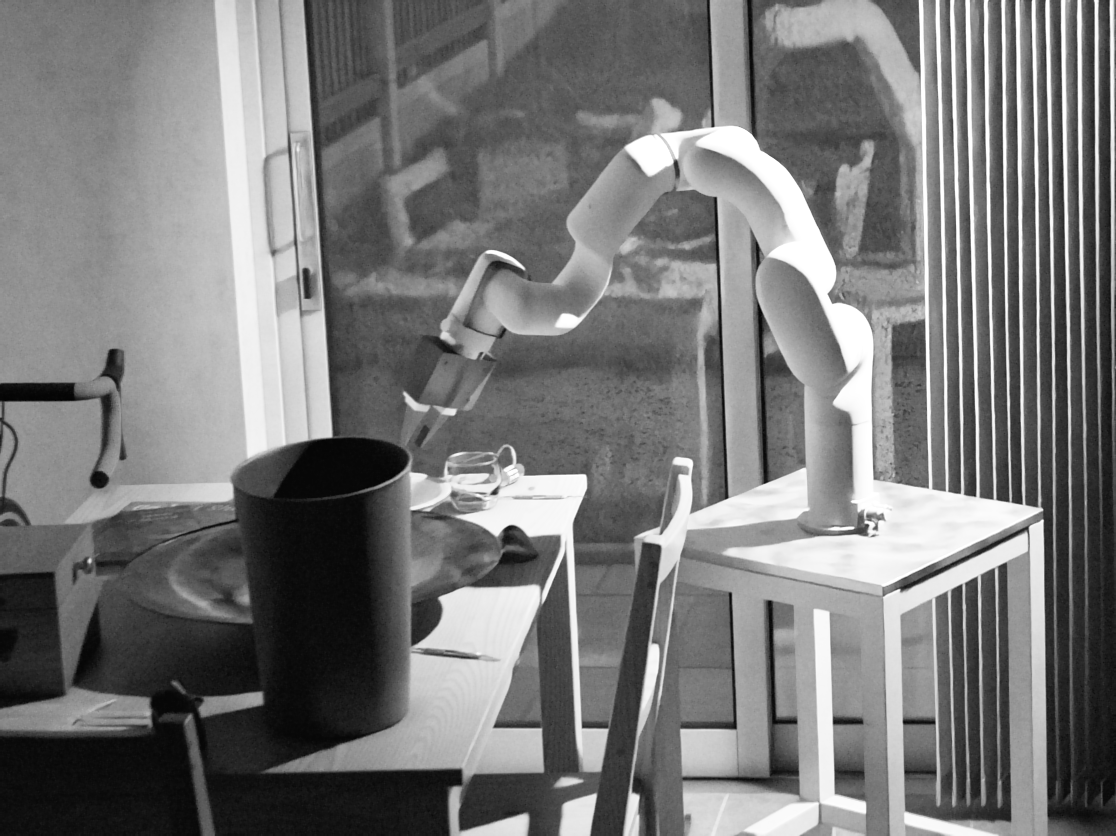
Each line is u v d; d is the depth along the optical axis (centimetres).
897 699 386.3
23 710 335.5
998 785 485.1
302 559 317.7
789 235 397.8
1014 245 471.5
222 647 358.3
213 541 381.3
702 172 395.4
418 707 335.9
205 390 484.1
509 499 420.0
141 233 479.2
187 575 370.4
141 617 370.5
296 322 493.1
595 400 719.9
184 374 483.8
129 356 483.8
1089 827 483.6
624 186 400.5
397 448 336.8
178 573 370.2
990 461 479.8
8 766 292.8
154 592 360.1
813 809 441.9
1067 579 484.0
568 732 432.5
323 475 340.7
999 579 479.8
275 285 492.0
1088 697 482.5
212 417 485.0
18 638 321.1
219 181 476.4
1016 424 477.0
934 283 471.8
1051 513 481.9
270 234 489.9
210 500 422.9
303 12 482.8
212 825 297.2
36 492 489.9
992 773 489.0
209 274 479.9
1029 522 410.9
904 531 404.3
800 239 398.2
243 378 484.0
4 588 339.0
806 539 401.5
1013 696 418.0
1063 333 474.3
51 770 292.4
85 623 353.3
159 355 483.4
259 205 488.1
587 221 402.7
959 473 480.6
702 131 409.9
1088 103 465.5
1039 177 465.5
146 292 481.3
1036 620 415.2
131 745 291.0
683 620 595.2
